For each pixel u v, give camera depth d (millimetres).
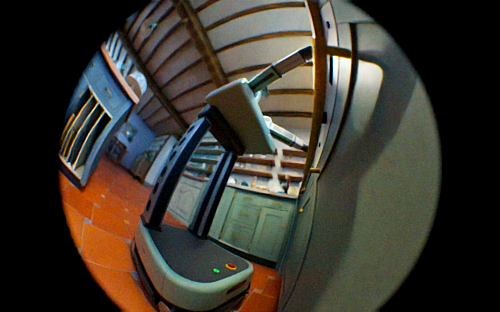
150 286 121
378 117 62
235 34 1054
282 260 841
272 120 2674
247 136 796
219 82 1865
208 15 640
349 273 57
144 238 243
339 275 72
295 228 896
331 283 77
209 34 1043
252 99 557
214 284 196
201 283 178
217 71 1641
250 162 2384
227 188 1577
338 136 203
